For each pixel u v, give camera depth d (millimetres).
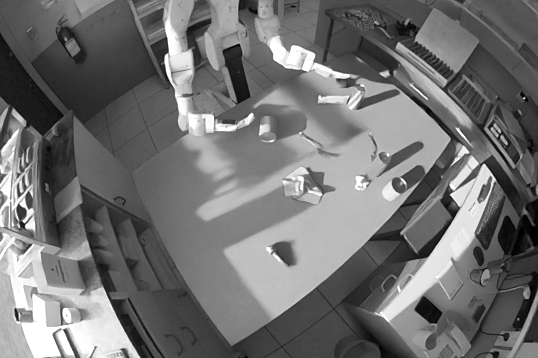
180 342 695
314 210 861
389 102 1125
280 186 903
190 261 767
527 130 894
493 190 857
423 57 1105
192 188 896
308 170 935
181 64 815
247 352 1174
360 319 1112
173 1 619
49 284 358
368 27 1281
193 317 1074
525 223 625
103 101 2055
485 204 837
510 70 825
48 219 562
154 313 756
